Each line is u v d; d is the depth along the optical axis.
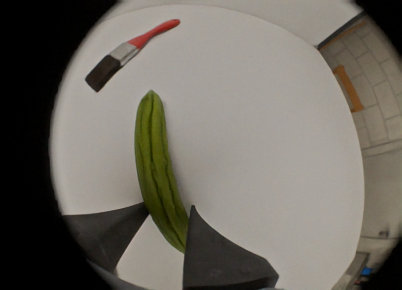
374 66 0.428
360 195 0.331
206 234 0.061
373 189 0.621
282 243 0.155
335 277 0.215
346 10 0.141
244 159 0.159
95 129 0.089
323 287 0.180
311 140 0.221
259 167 0.165
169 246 0.102
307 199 0.190
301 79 0.262
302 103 0.236
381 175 0.553
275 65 0.232
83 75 0.073
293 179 0.184
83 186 0.068
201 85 0.157
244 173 0.155
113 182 0.092
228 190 0.143
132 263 0.072
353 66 0.627
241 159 0.157
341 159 0.271
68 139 0.061
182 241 0.087
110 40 0.097
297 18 0.287
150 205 0.081
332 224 0.215
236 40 0.207
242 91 0.180
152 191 0.081
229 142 0.156
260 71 0.207
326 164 0.231
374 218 0.544
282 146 0.187
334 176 0.240
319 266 0.181
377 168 0.598
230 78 0.177
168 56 0.145
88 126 0.083
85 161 0.076
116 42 0.105
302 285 0.151
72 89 0.061
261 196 0.158
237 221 0.139
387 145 0.492
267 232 0.150
